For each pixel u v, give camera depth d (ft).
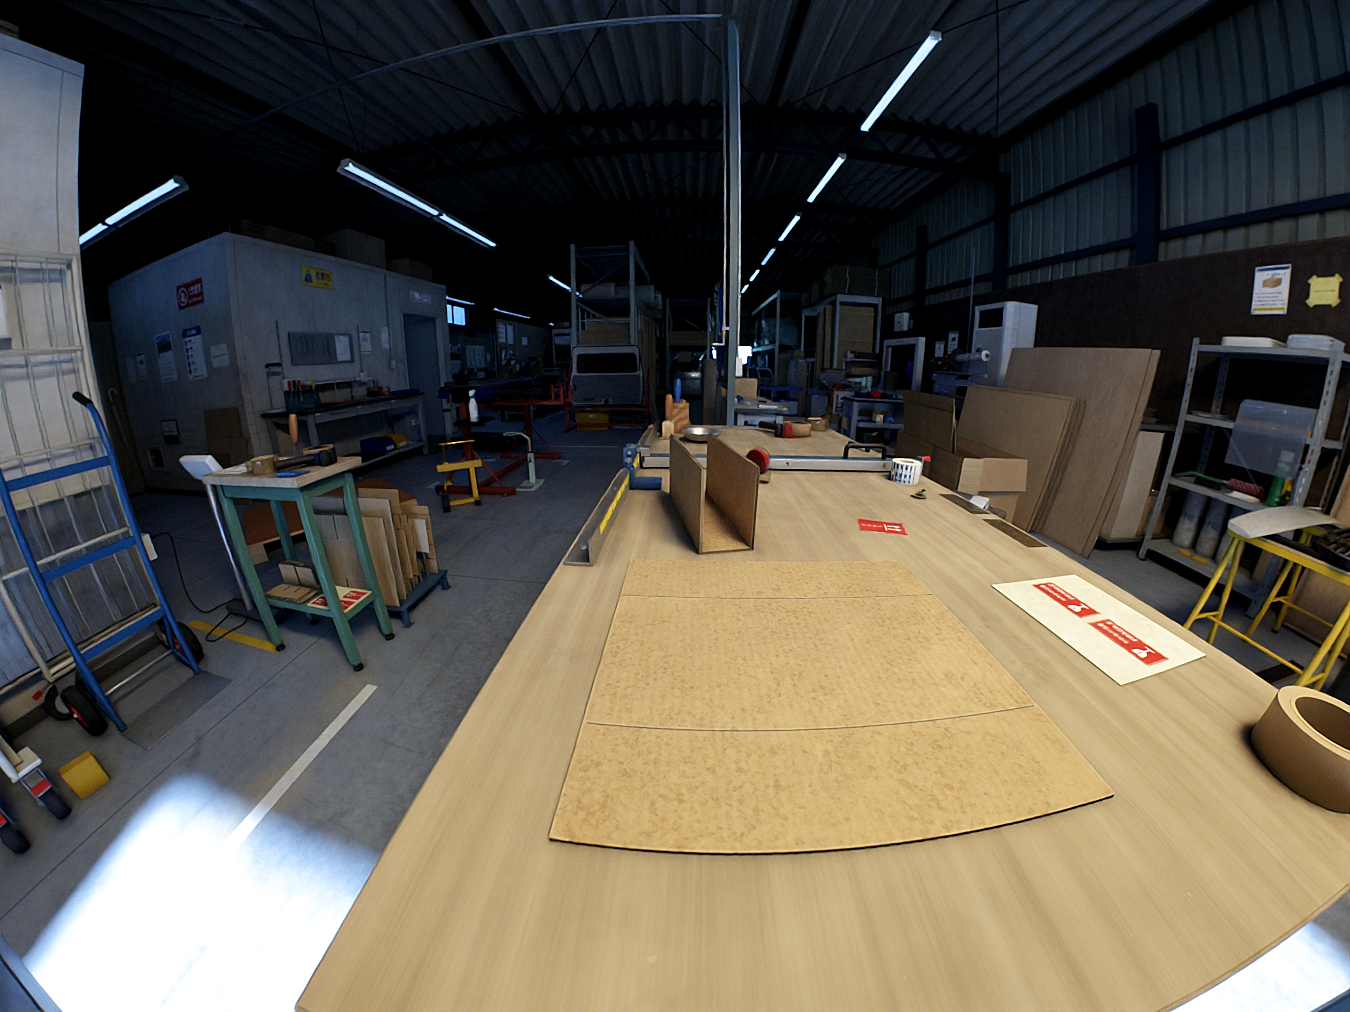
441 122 11.231
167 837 1.779
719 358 9.072
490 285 39.339
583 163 15.435
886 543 2.080
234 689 3.487
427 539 5.731
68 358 2.693
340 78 6.305
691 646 1.311
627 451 3.579
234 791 2.375
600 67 9.218
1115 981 0.285
